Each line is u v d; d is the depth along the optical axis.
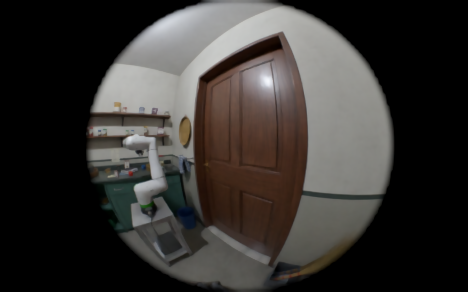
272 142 0.614
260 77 0.629
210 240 0.839
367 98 0.180
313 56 0.304
